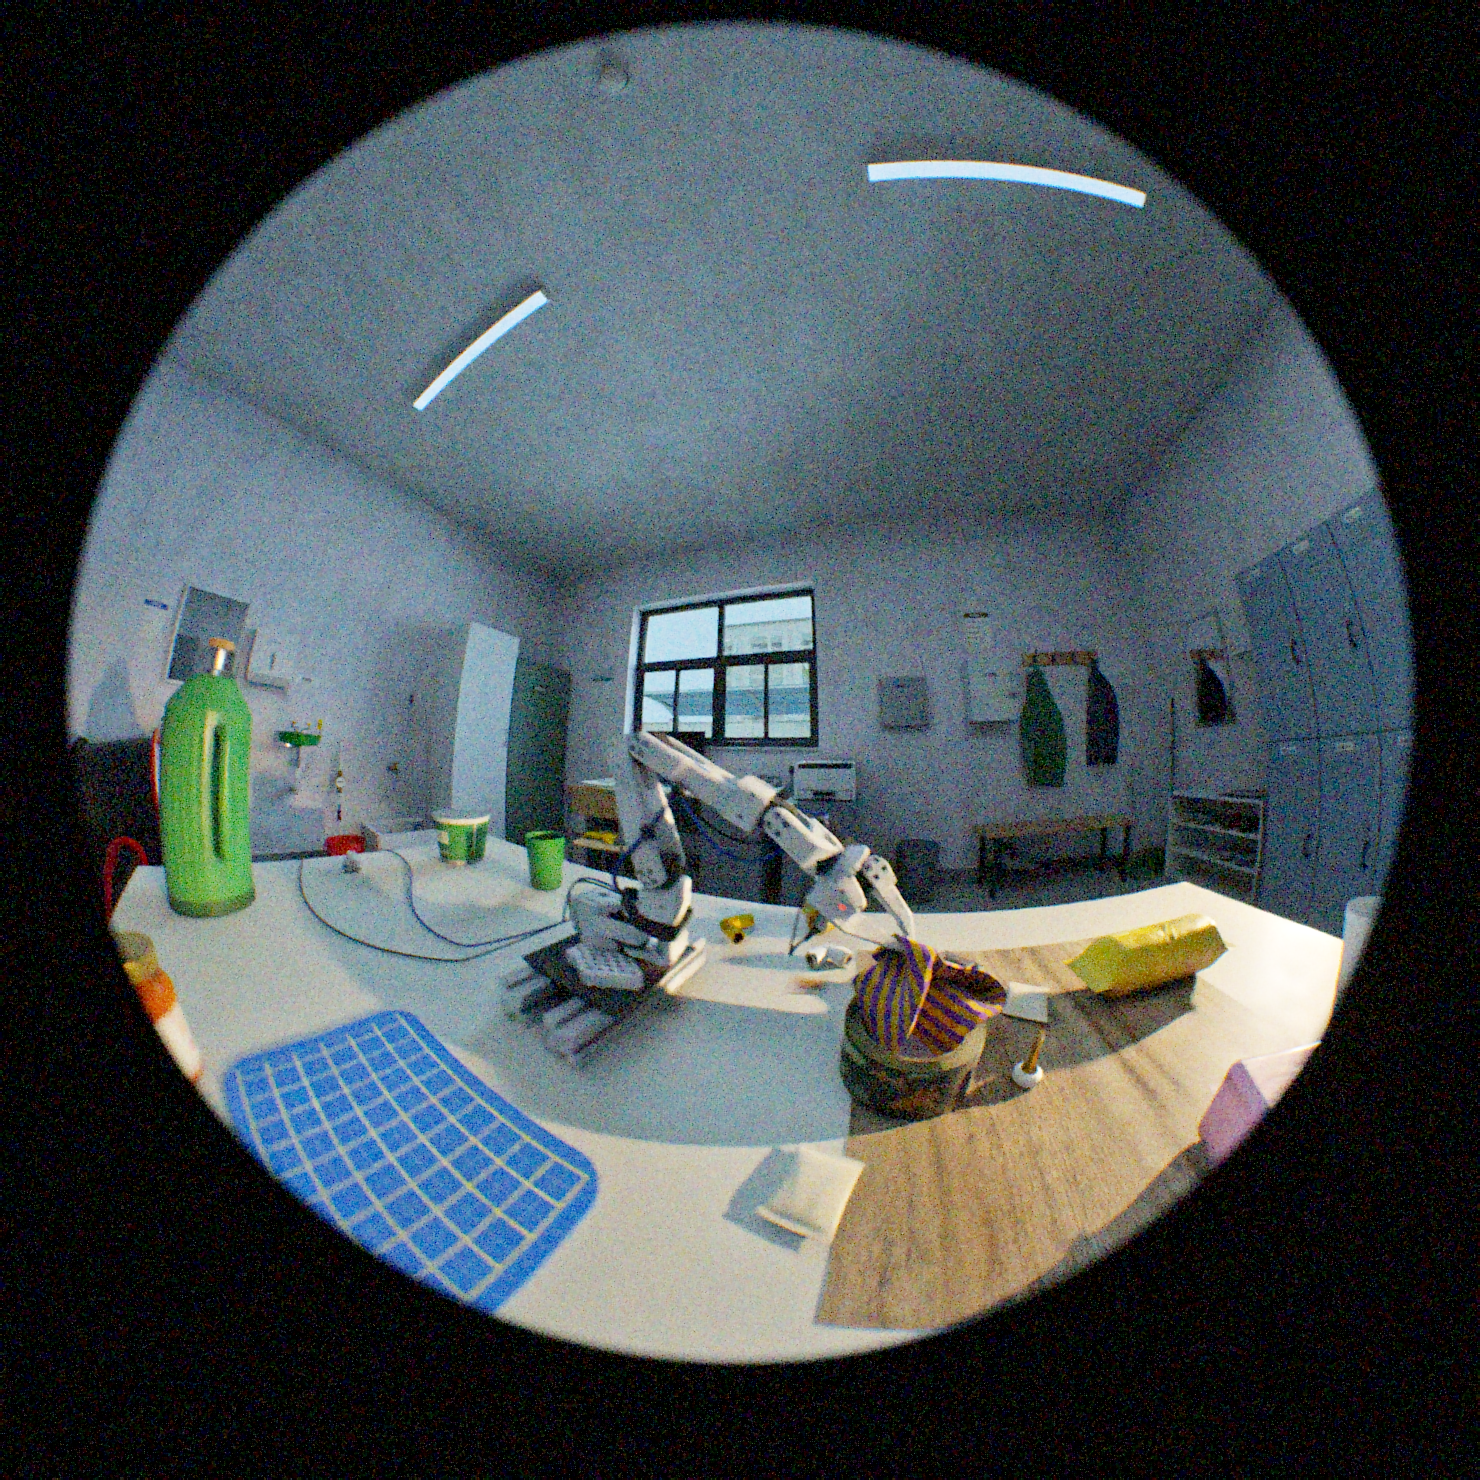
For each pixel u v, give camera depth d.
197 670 0.147
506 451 1.790
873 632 2.545
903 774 2.309
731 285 0.950
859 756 2.433
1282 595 0.477
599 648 3.387
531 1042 0.189
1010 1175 0.061
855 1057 0.168
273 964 0.122
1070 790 1.865
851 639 2.592
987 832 1.832
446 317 0.816
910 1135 0.113
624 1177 0.089
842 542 2.742
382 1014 0.150
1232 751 0.962
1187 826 1.200
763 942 0.412
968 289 0.793
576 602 3.629
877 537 2.650
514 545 2.934
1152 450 1.182
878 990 0.211
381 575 1.827
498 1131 0.097
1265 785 0.695
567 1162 0.090
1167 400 0.820
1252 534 0.684
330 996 0.136
